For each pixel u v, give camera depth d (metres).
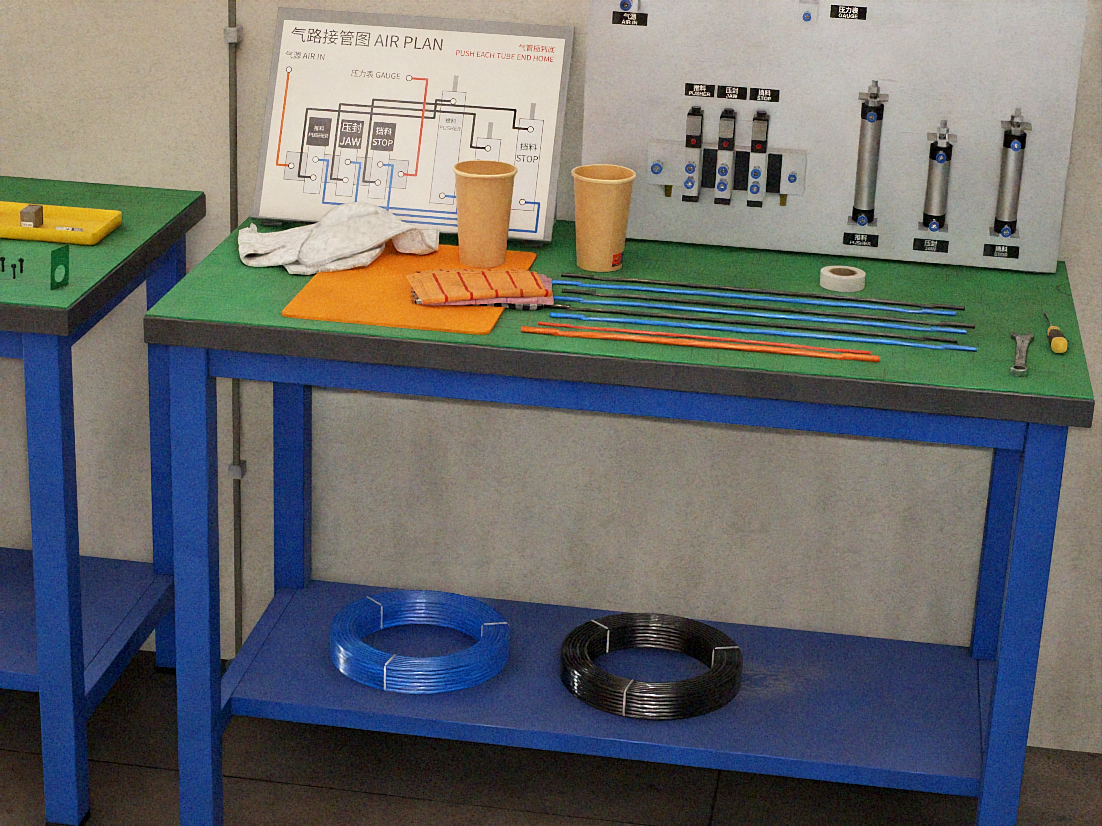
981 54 3.092
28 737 3.436
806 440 3.418
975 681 3.346
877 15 3.096
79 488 3.640
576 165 3.324
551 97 3.230
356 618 3.374
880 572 3.474
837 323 2.937
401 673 3.227
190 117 3.392
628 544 3.524
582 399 2.845
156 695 3.580
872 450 3.407
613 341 2.832
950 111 3.126
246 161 3.402
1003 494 3.319
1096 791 3.409
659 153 3.185
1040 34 3.070
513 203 3.215
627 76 3.180
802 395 2.760
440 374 2.863
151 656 3.707
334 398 3.515
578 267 3.128
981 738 3.181
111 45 3.372
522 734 3.157
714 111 3.178
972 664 3.399
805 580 3.498
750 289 3.047
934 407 2.739
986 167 3.145
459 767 3.404
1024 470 2.776
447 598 3.450
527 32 3.248
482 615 3.397
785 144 3.178
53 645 3.080
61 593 3.049
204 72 3.364
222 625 3.687
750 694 3.279
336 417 3.526
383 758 3.421
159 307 2.888
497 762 3.423
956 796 3.380
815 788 3.387
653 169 3.166
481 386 2.860
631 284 3.063
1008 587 2.833
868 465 3.416
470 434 3.500
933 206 3.139
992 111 3.117
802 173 3.163
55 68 3.398
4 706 3.525
